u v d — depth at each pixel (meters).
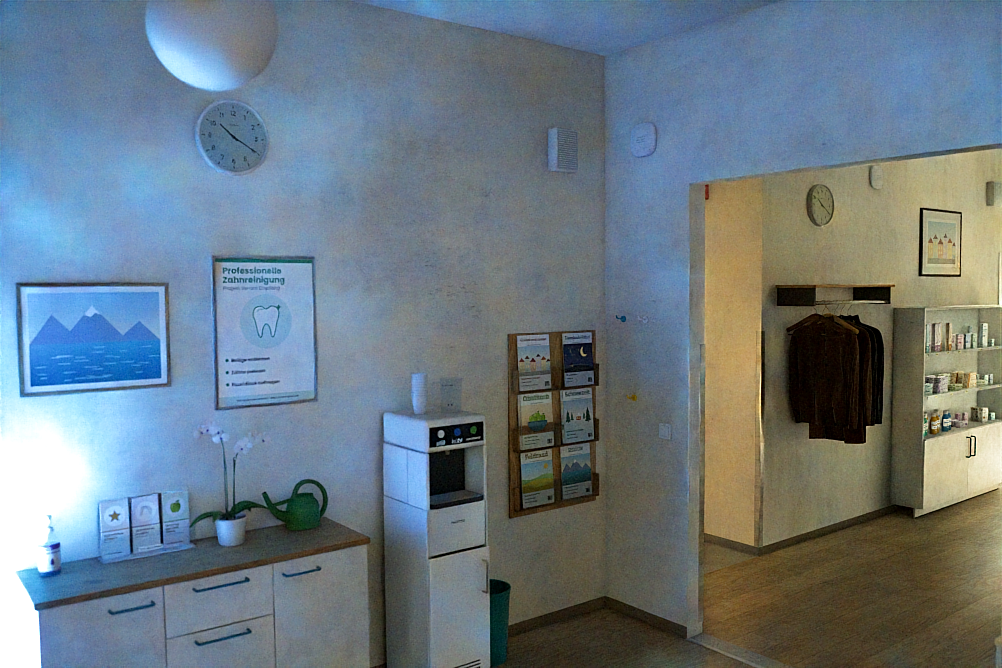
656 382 4.460
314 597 3.299
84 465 3.150
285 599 3.226
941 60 3.235
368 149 3.815
